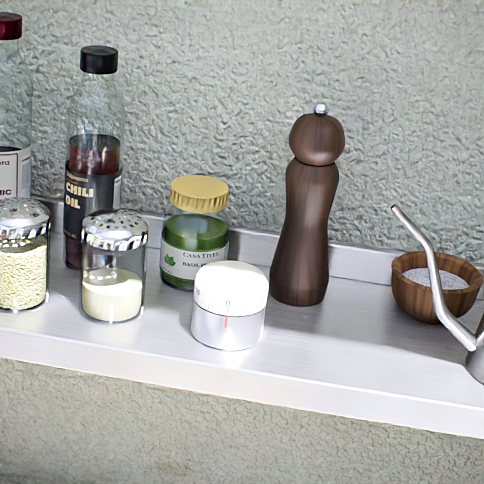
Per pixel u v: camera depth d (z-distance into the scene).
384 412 0.919
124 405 1.214
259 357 0.945
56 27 1.049
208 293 0.931
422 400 0.910
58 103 1.081
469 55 0.998
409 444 1.177
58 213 1.115
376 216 1.077
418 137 1.038
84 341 0.940
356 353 0.967
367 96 1.029
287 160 1.068
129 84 1.061
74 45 1.054
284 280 1.024
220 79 1.045
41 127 1.094
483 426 0.910
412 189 1.060
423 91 1.019
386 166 1.054
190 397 1.196
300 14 1.008
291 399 0.928
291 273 1.020
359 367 0.946
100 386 1.209
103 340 0.945
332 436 1.188
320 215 1.002
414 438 1.173
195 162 1.084
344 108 1.038
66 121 1.087
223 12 1.018
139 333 0.962
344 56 1.017
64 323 0.964
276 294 1.037
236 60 1.035
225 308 0.930
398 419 0.920
